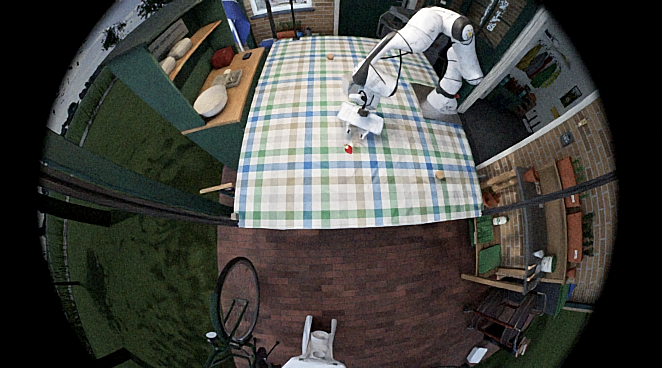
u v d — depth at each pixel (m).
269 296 1.354
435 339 1.215
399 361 1.169
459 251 1.439
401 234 1.487
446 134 0.788
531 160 0.813
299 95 0.828
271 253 1.445
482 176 1.383
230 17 0.786
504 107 1.847
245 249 1.447
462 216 0.688
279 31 1.458
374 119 0.660
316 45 0.959
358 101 0.638
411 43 0.362
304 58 0.915
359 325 1.295
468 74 0.476
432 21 0.273
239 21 0.943
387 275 1.405
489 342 1.101
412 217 0.688
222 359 0.562
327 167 0.734
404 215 0.690
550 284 0.569
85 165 0.178
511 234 1.083
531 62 0.810
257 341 1.230
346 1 1.154
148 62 0.263
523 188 0.714
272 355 1.195
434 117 0.794
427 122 0.801
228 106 0.794
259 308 1.322
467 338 1.173
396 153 0.753
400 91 0.849
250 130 0.778
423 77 0.897
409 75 0.893
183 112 0.615
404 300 1.345
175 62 0.442
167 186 0.700
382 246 1.465
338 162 0.739
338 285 1.388
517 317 0.658
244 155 0.747
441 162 0.748
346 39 0.988
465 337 1.181
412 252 1.449
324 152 0.749
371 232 1.493
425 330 1.253
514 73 1.338
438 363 1.115
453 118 0.801
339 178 0.723
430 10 0.249
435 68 1.809
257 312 1.199
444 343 1.189
